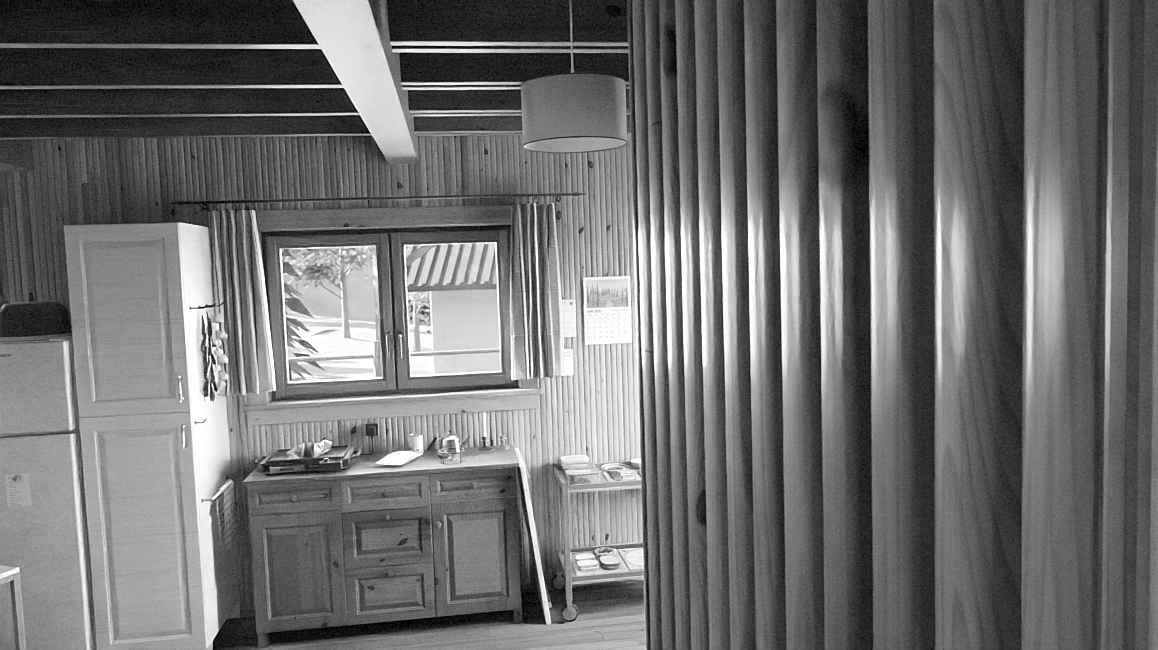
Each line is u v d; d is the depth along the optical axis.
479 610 4.189
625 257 4.614
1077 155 0.139
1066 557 0.146
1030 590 0.156
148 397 3.751
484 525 4.165
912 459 0.196
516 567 4.203
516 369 4.447
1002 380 0.164
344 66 2.293
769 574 0.289
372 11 1.843
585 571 4.315
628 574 4.257
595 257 4.591
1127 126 0.123
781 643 0.286
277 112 3.418
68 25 2.318
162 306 3.730
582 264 4.581
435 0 2.423
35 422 3.659
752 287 0.293
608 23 2.501
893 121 0.196
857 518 0.226
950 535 0.180
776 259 0.276
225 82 2.885
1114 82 0.125
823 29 0.229
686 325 0.378
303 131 3.943
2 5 2.290
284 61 2.909
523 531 4.634
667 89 0.392
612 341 4.621
